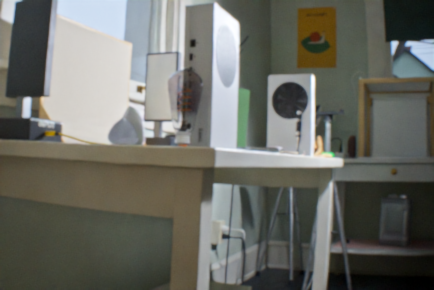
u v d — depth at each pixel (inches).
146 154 31.23
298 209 124.60
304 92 62.74
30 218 52.03
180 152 30.09
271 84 64.87
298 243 122.84
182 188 31.21
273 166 39.87
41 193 37.66
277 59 133.12
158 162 30.74
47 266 53.91
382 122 111.95
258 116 122.61
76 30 52.30
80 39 52.90
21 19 43.48
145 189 33.18
